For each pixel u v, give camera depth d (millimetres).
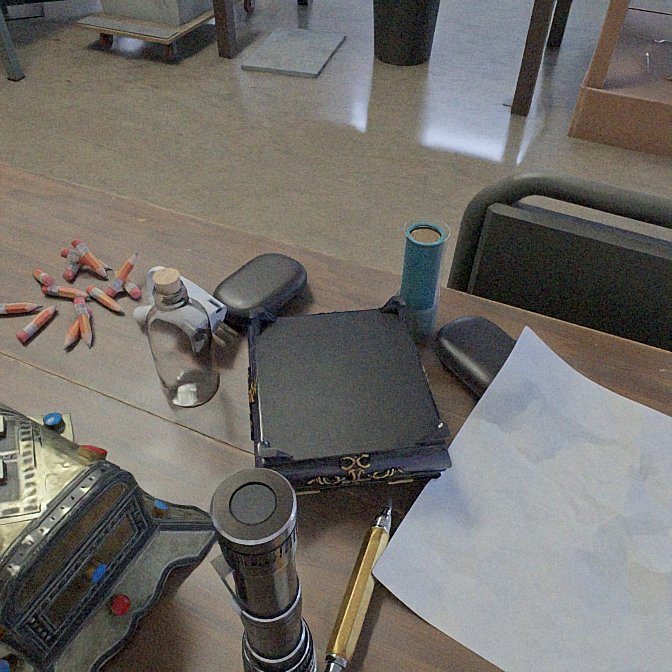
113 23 2723
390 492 375
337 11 3252
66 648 288
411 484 379
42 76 2652
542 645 313
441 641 315
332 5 3318
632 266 505
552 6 2134
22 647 285
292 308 488
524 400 405
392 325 418
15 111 2419
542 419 406
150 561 324
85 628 296
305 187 2045
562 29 2880
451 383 436
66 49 2866
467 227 559
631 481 380
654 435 405
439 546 349
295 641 251
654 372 445
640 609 325
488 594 331
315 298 497
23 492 272
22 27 3069
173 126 2336
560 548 350
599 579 337
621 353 458
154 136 2281
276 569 191
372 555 333
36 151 2200
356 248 1817
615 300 525
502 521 361
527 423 403
